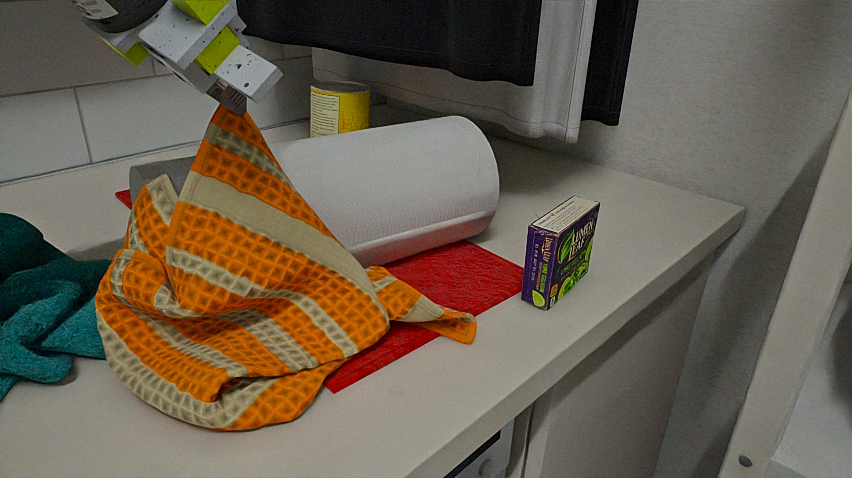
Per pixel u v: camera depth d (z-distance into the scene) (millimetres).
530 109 626
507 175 805
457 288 535
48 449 362
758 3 673
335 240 436
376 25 620
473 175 556
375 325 440
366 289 441
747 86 706
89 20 339
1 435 370
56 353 432
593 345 511
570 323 500
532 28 521
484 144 570
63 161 759
